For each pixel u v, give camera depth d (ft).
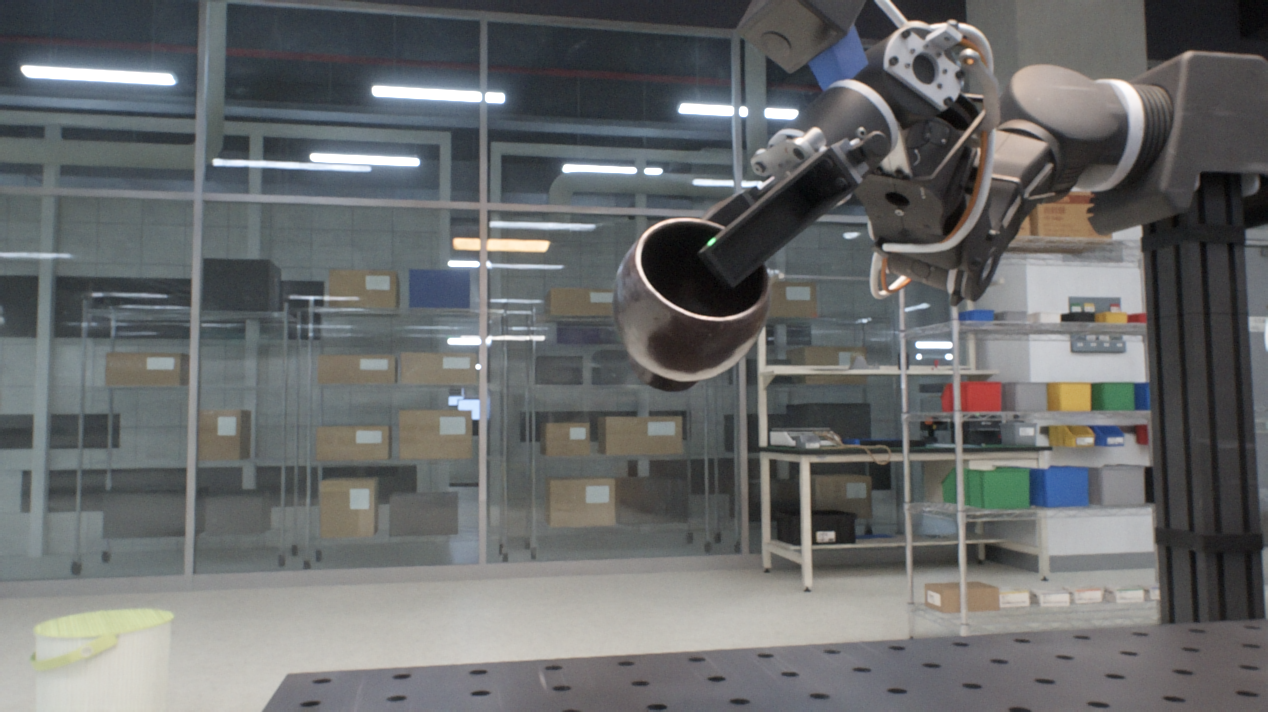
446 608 14.965
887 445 16.727
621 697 1.847
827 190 1.640
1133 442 18.493
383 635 13.085
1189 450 2.866
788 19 1.796
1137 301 18.742
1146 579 17.080
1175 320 2.894
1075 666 2.048
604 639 12.725
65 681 7.912
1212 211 2.865
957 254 2.261
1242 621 2.485
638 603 15.238
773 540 18.218
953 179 2.197
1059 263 18.472
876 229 2.352
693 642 12.506
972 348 19.460
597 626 13.542
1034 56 18.706
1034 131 2.687
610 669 2.058
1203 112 2.789
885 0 1.951
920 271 2.469
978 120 2.043
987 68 1.887
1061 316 12.930
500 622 13.874
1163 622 2.939
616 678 1.985
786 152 1.777
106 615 8.732
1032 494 12.044
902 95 1.835
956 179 2.194
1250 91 2.824
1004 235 2.557
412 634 13.132
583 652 12.013
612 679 1.977
